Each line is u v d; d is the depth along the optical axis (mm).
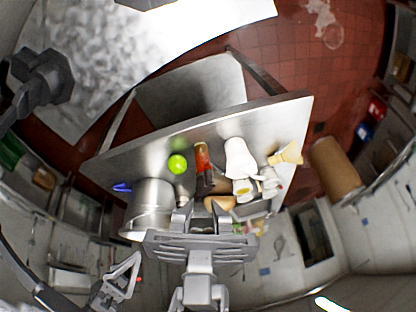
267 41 866
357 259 2062
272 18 722
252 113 345
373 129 1622
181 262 173
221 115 354
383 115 1143
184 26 283
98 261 1895
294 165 563
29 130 966
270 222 1417
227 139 403
